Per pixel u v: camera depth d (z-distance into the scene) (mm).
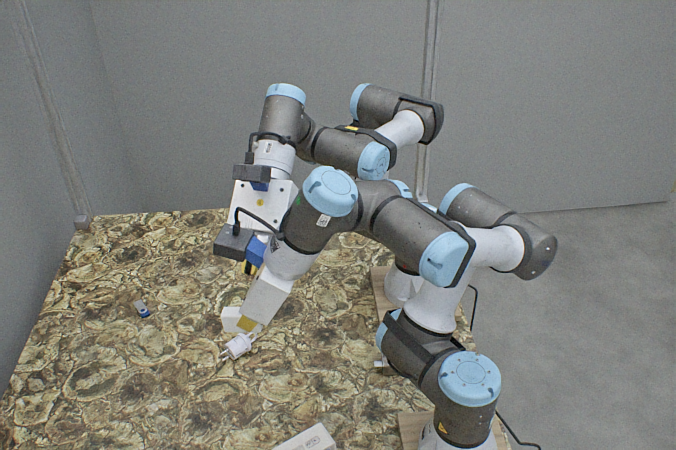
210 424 1087
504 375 2118
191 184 2602
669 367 2135
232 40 2251
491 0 2265
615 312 2353
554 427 1948
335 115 2479
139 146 2469
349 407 1111
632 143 2717
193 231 1545
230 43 2257
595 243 2694
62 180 1740
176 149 2495
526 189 2808
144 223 1576
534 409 2004
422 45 2341
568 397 2040
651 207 2906
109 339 1254
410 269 1243
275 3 2188
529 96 2522
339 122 2500
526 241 799
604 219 2835
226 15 2195
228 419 1095
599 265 2575
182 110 2396
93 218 1597
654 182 2864
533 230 828
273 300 783
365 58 2348
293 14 2218
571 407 2008
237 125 2460
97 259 1462
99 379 1172
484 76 2446
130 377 1174
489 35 2345
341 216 701
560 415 1984
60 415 1107
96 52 2162
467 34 2333
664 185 2881
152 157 2505
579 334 2265
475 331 2285
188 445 1054
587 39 2398
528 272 828
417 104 1102
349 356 1208
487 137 2619
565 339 2246
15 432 1080
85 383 1164
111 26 2175
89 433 1076
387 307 1291
